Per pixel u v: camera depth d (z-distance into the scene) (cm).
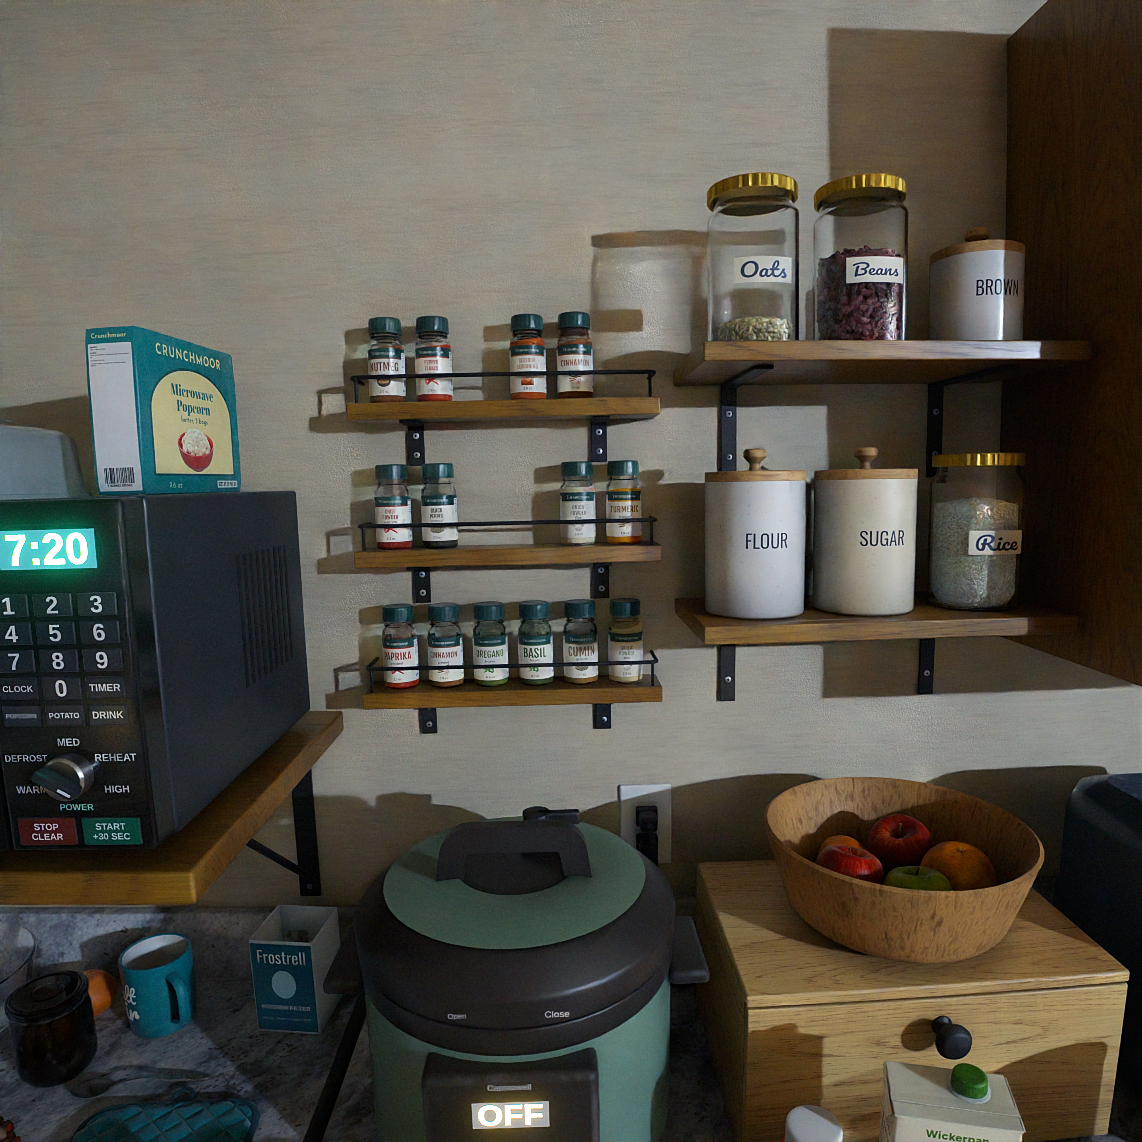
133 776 55.0
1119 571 76.6
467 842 71.4
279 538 83.5
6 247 91.6
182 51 89.3
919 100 92.2
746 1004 69.8
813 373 86.0
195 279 92.7
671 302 94.6
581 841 71.7
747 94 91.7
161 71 89.5
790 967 73.7
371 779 101.4
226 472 80.7
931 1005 70.2
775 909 84.0
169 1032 91.0
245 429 95.2
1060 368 85.0
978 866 76.1
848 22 90.9
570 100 91.3
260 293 93.2
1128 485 75.0
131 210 91.5
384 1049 66.3
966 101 92.4
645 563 98.7
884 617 82.1
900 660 101.2
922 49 91.5
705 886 89.7
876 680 101.5
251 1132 75.8
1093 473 80.2
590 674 95.1
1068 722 103.0
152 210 91.6
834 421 97.0
